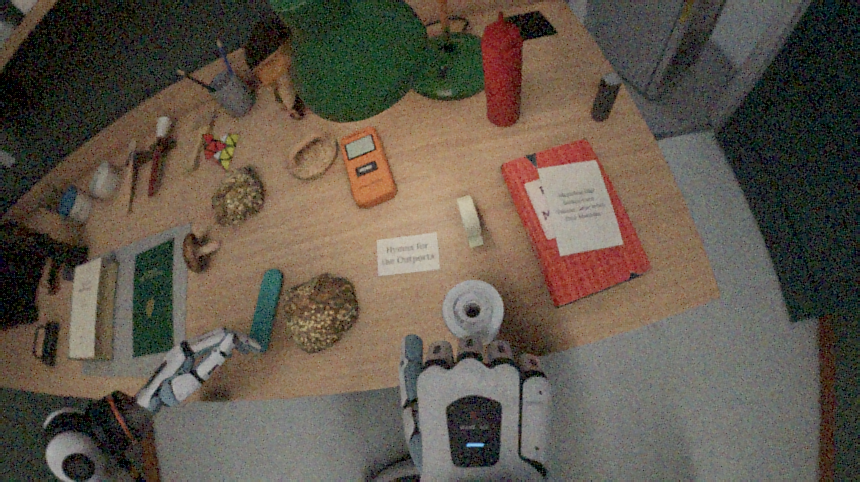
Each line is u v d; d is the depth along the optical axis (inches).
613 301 16.86
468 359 7.70
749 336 42.01
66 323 23.52
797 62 29.17
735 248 47.34
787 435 33.94
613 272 16.19
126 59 21.84
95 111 25.05
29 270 25.47
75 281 22.17
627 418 42.69
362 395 50.84
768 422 36.03
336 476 46.67
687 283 16.29
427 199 20.74
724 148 52.49
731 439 37.10
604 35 59.07
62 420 7.57
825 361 34.71
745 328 42.63
